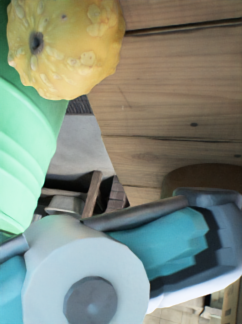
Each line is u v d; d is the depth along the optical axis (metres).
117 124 0.282
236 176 0.287
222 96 0.216
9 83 0.733
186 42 0.184
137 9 0.173
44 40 0.130
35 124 0.802
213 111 0.232
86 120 1.796
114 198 2.315
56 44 0.128
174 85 0.219
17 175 0.759
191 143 0.278
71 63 0.133
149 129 0.276
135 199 0.444
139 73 0.217
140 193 0.418
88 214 2.290
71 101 1.667
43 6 0.125
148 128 0.275
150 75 0.216
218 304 1.784
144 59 0.204
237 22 0.165
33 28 0.132
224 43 0.178
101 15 0.127
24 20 0.133
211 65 0.194
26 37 0.137
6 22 0.754
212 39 0.178
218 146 0.271
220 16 0.164
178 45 0.187
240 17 0.165
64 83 0.145
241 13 0.159
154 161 0.327
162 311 2.383
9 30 0.143
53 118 0.884
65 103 0.967
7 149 0.730
